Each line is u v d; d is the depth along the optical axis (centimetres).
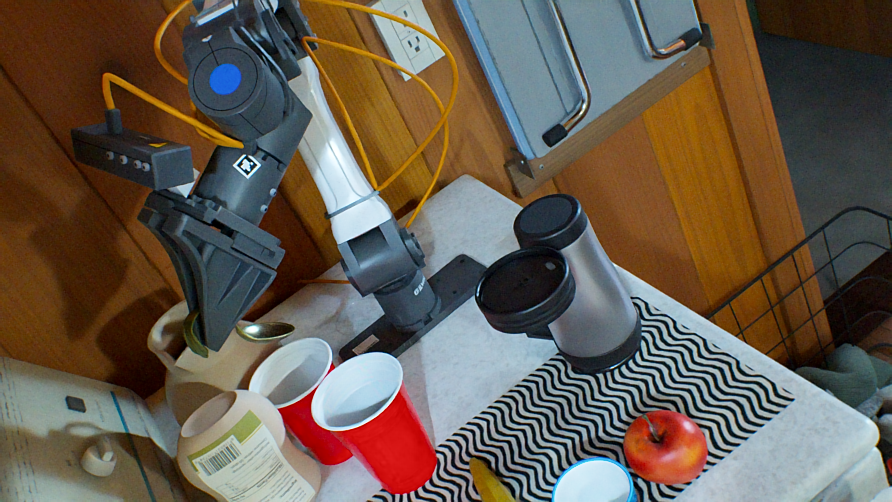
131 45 117.9
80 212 122.4
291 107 76.5
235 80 69.6
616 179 160.3
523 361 103.6
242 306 79.1
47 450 101.8
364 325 120.3
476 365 106.2
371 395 97.3
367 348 114.7
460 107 141.8
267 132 73.9
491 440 96.6
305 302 129.7
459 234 126.8
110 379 132.4
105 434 111.1
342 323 122.5
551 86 140.7
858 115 259.2
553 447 92.8
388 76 134.8
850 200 236.2
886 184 235.3
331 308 126.1
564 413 95.4
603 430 91.8
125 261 127.3
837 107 265.4
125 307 129.6
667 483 82.1
